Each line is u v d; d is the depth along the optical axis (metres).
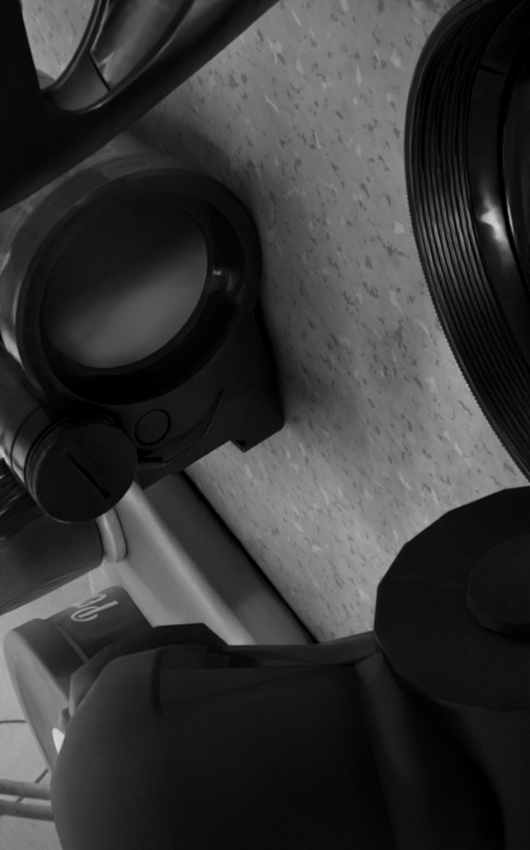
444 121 0.167
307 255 0.304
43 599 2.789
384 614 0.056
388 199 0.266
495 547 0.057
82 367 0.319
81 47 0.219
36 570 0.439
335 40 0.258
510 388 0.178
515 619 0.053
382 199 0.268
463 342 0.178
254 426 0.343
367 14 0.246
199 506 0.421
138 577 0.457
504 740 0.052
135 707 0.056
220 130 0.315
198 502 0.422
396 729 0.053
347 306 0.298
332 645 0.060
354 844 0.054
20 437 0.315
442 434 0.286
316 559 0.370
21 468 0.314
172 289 0.325
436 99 0.163
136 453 0.319
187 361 0.330
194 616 0.422
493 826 0.054
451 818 0.053
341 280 0.296
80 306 0.314
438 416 0.284
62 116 0.204
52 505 0.314
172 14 0.221
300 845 0.054
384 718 0.054
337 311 0.303
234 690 0.055
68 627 0.516
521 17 0.153
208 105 0.315
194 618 0.422
